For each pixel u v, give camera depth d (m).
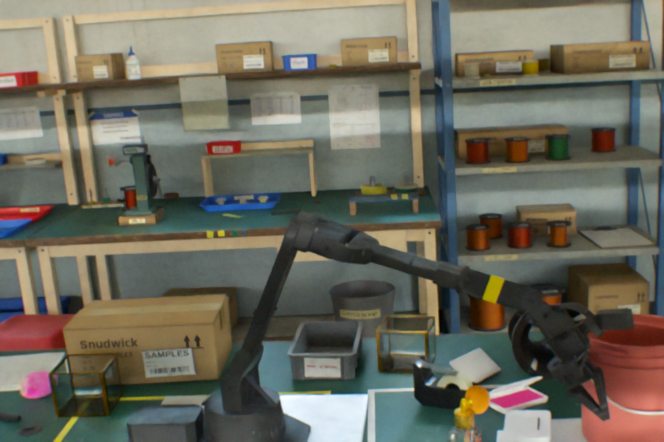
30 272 3.299
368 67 3.437
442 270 1.275
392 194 3.340
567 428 1.457
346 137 3.787
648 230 3.603
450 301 3.489
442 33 3.207
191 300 1.869
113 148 3.848
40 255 3.262
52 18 3.661
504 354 1.807
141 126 3.816
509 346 1.850
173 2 3.664
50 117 3.823
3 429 1.582
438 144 3.723
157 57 3.731
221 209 3.509
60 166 3.881
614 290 3.500
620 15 3.596
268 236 3.206
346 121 3.768
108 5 3.680
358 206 3.439
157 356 1.736
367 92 3.730
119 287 4.026
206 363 1.741
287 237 1.319
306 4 3.609
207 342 1.728
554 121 3.728
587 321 1.242
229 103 3.771
